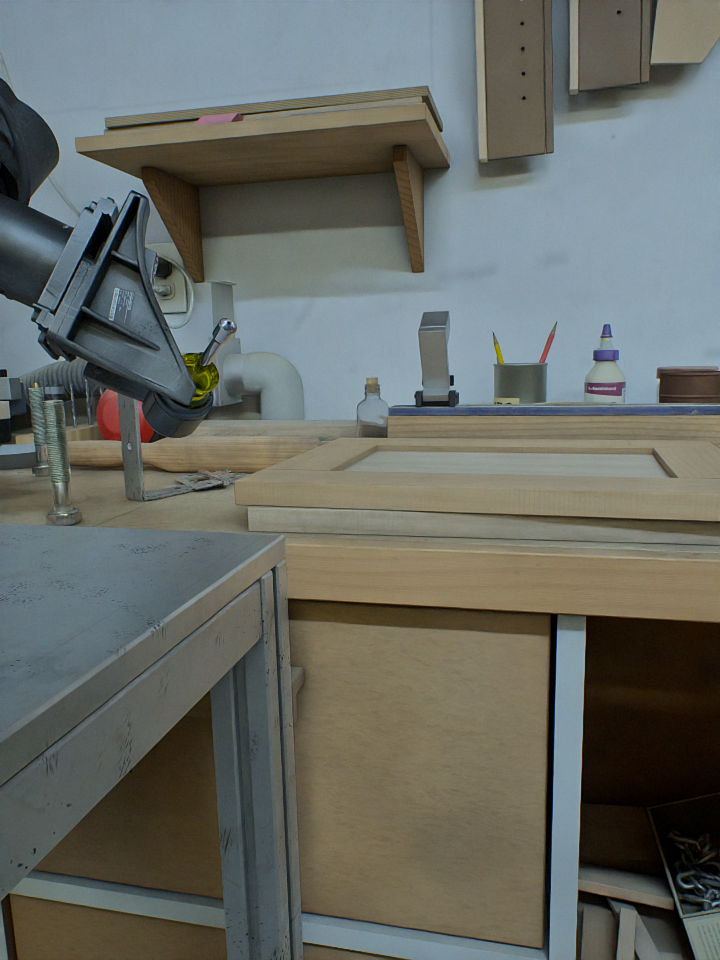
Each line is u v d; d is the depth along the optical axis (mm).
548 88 1025
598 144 1066
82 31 1207
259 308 1223
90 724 275
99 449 860
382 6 1098
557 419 789
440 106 1104
